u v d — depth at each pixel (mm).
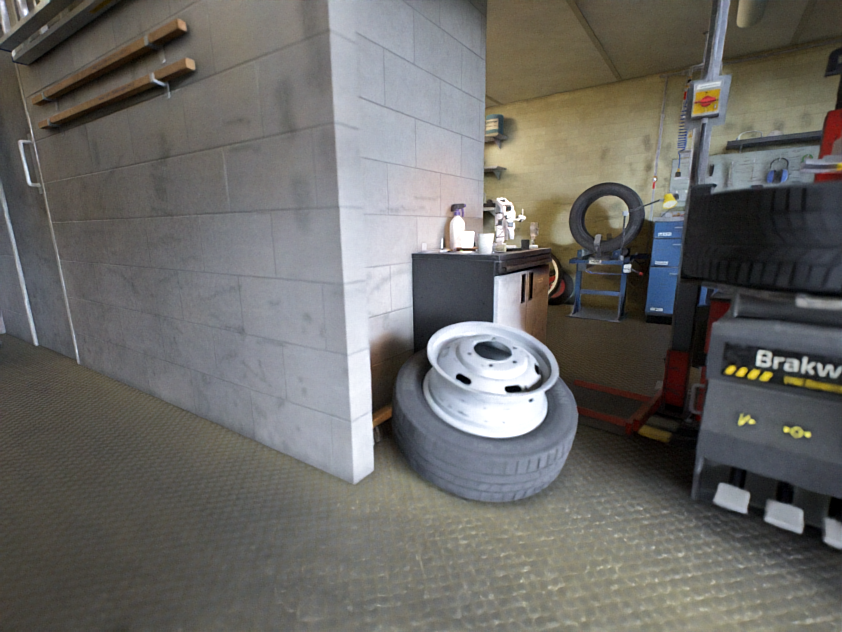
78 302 2534
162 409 2009
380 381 1965
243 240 1492
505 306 1921
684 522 1198
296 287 1375
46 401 2134
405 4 1829
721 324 1163
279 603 956
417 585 996
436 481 1303
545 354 1445
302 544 1131
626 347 2922
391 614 923
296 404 1492
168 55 1540
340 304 1273
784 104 3357
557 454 1268
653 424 1495
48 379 2455
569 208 4397
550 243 4573
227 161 1460
